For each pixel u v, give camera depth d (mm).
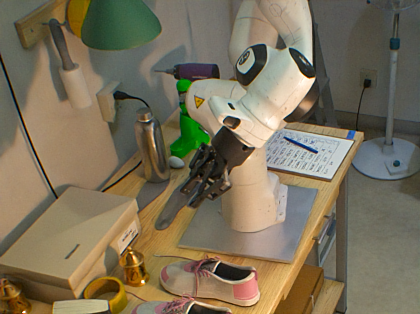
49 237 1575
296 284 2353
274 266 1633
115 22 1207
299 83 1171
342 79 3444
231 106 1192
